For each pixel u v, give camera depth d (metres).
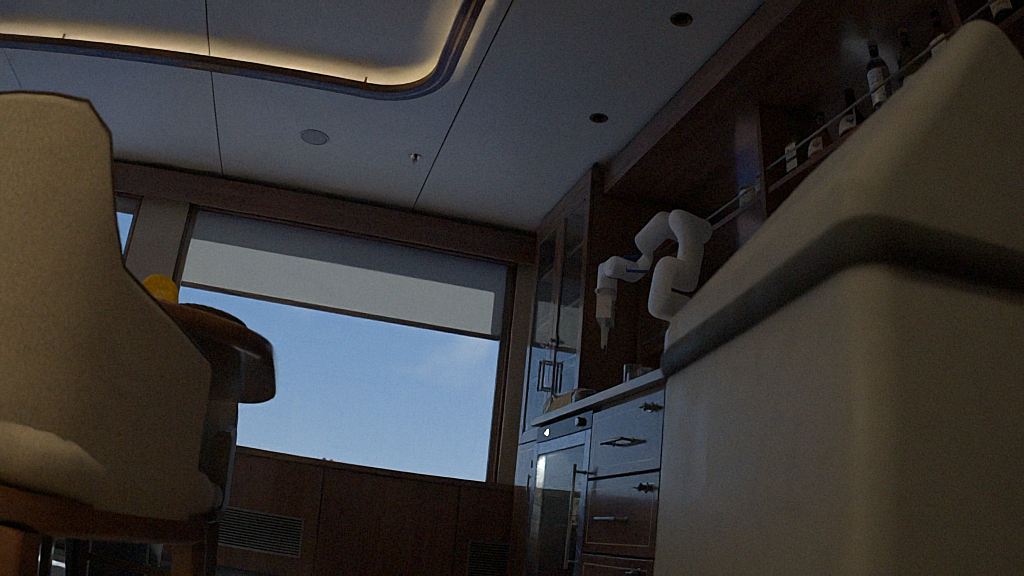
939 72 0.435
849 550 0.341
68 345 0.649
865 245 0.375
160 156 3.714
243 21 2.571
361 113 3.206
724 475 0.519
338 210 4.014
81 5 2.417
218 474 1.878
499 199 3.943
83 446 0.659
